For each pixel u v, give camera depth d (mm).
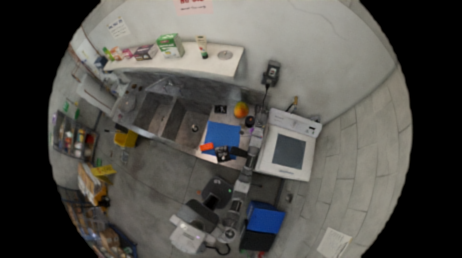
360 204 355
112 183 1809
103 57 819
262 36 527
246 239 1114
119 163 1941
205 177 1880
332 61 471
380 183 256
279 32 468
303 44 475
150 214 1674
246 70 821
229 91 1108
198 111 1487
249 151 791
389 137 263
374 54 224
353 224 318
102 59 818
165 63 621
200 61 608
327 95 729
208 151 1094
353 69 421
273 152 1061
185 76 1069
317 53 482
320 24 321
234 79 956
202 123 1489
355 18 152
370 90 438
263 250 1069
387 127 288
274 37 508
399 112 163
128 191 1783
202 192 1593
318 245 492
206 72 590
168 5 394
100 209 1492
